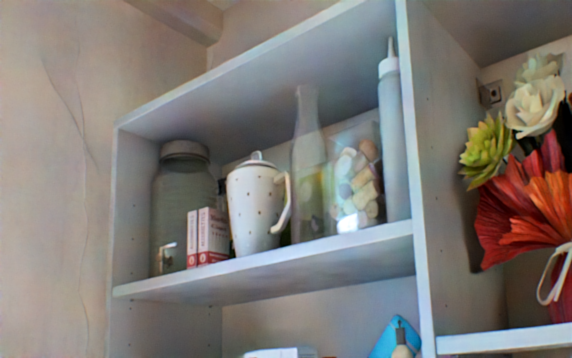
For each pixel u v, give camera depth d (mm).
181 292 1216
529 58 872
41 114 1248
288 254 936
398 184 1080
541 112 788
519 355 1015
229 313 1488
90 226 1306
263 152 1502
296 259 936
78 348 1231
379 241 836
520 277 1036
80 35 1366
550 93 818
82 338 1243
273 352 971
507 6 948
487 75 1138
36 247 1189
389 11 944
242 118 1304
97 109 1373
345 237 869
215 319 1473
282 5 1544
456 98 989
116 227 1270
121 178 1303
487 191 877
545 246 805
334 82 1165
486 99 1124
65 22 1336
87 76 1364
